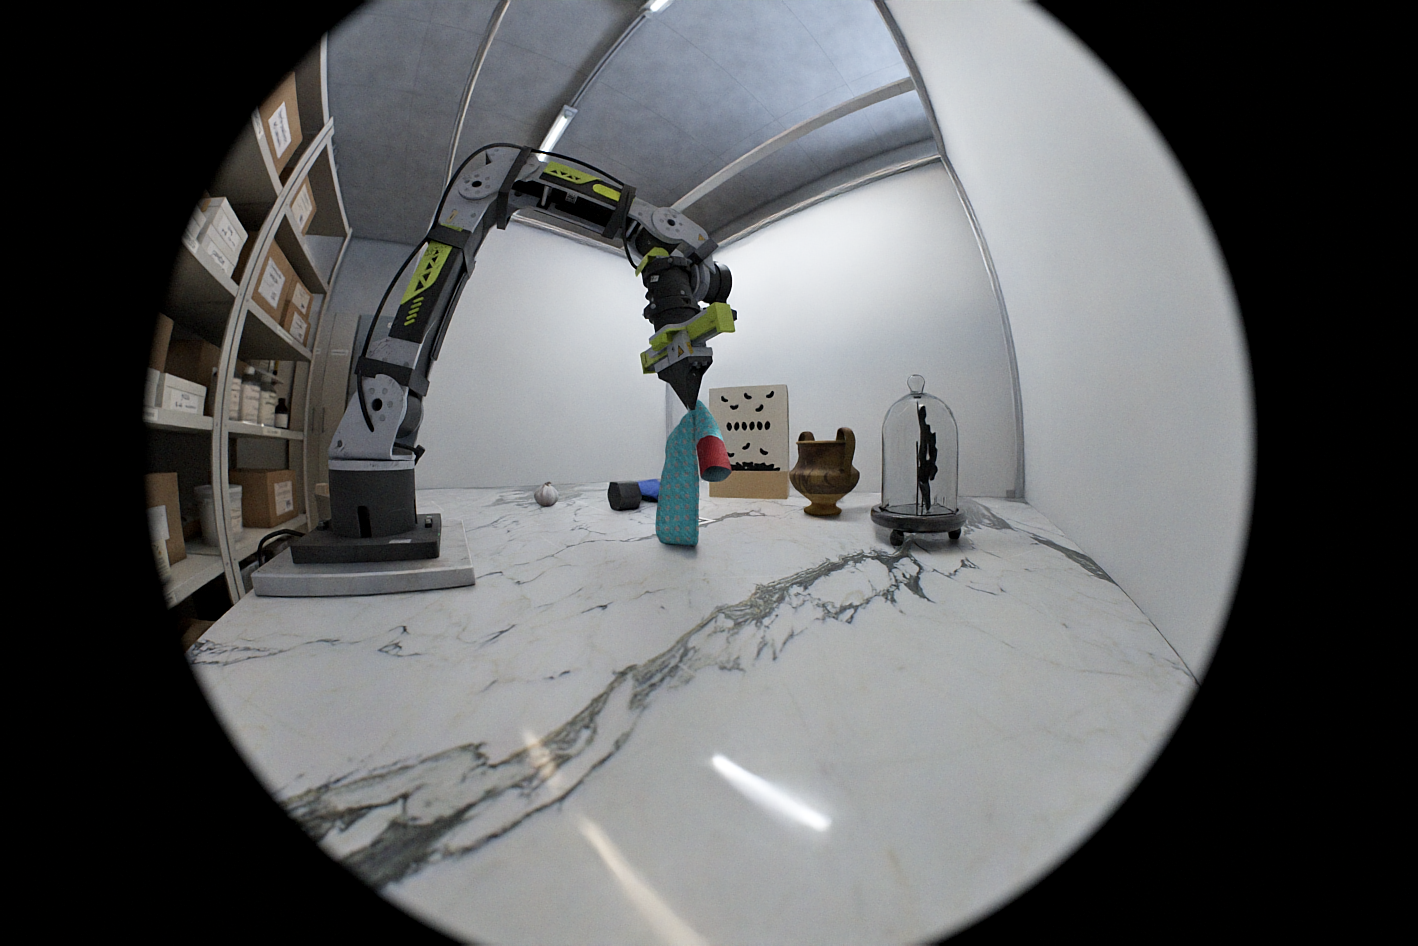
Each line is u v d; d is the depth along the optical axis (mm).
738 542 369
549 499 577
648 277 366
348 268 1367
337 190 465
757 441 728
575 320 1049
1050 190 123
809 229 858
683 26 601
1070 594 114
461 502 553
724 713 101
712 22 580
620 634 164
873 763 63
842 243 782
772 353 980
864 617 170
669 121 1196
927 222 589
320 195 422
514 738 74
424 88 549
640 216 331
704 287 386
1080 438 191
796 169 1539
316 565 120
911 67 272
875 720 84
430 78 511
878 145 1194
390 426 197
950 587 185
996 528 305
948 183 518
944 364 608
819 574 253
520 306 902
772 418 718
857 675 116
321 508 963
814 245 851
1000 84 88
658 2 438
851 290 777
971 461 564
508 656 125
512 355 893
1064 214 119
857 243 747
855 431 784
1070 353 197
